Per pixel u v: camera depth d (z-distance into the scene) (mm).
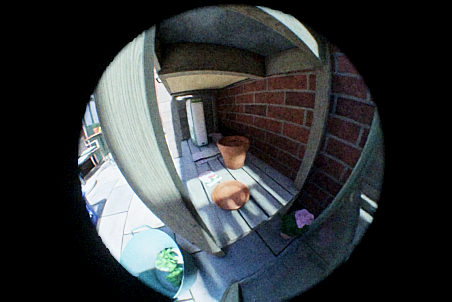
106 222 318
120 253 200
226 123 997
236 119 804
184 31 120
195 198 382
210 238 170
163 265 228
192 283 185
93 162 1051
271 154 569
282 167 514
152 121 57
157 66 160
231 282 228
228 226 278
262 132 584
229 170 544
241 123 758
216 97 1032
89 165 918
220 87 682
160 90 784
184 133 1152
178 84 400
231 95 753
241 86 603
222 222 291
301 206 430
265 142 587
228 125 970
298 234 308
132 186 60
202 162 619
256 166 568
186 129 1143
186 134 1170
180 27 100
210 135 1133
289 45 183
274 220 503
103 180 745
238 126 810
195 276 223
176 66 204
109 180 768
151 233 271
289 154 451
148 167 64
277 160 537
